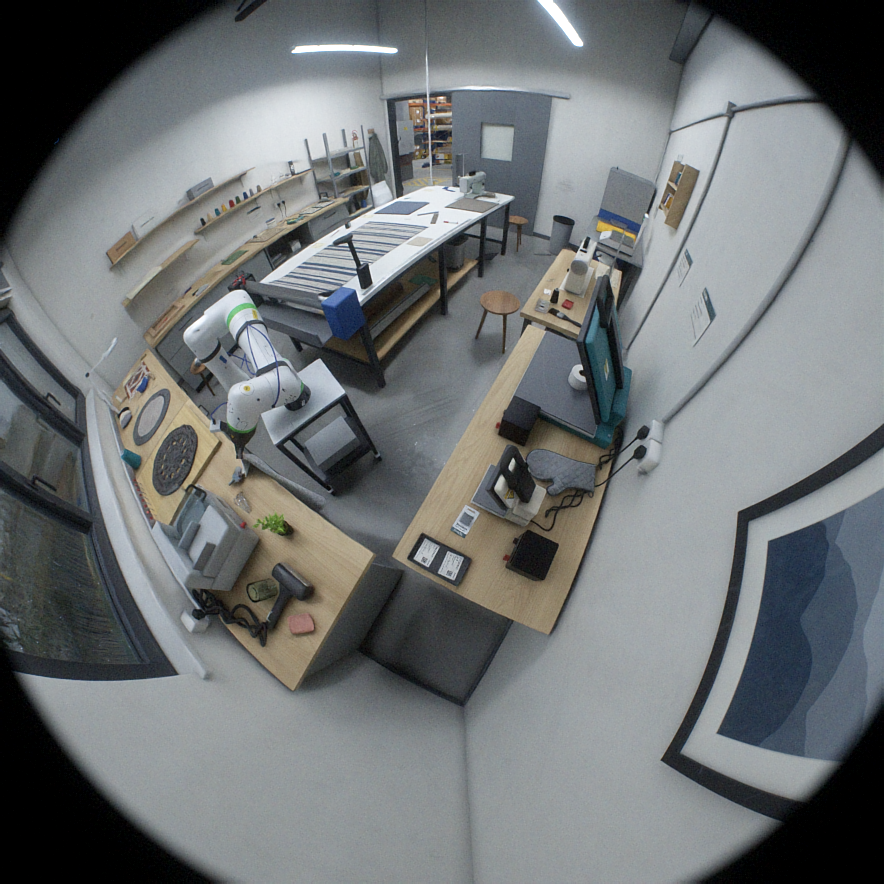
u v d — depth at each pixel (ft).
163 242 4.500
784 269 0.777
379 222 7.059
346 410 6.030
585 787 0.714
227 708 1.203
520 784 1.147
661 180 5.447
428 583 5.309
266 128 4.705
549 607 2.837
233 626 2.292
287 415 4.101
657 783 0.411
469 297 9.365
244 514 2.954
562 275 5.945
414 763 1.826
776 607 0.518
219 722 0.984
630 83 3.355
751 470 1.069
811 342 0.650
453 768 1.936
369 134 8.703
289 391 2.405
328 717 2.022
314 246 6.531
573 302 5.341
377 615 4.676
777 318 0.964
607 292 2.889
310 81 4.074
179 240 5.046
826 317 0.501
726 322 1.678
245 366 8.110
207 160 3.860
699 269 2.394
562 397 3.803
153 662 1.039
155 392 4.003
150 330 5.300
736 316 1.512
